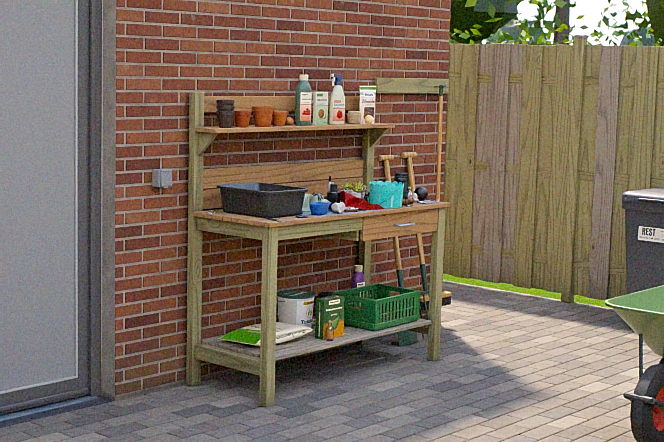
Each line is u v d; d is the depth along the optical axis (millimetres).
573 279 8489
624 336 7450
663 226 7393
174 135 5851
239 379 6187
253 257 6354
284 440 5205
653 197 7394
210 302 6157
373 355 6782
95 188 5660
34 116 5407
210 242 6113
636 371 6577
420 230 6470
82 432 5231
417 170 7348
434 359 6688
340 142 6783
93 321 5734
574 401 5941
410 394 5991
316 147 6636
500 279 8894
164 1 5717
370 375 6341
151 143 5753
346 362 6606
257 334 5892
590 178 8335
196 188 5909
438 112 7456
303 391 5993
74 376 5714
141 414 5525
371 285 6748
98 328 5760
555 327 7657
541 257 8644
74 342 5707
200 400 5782
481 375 6402
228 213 5874
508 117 8737
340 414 5613
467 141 8967
